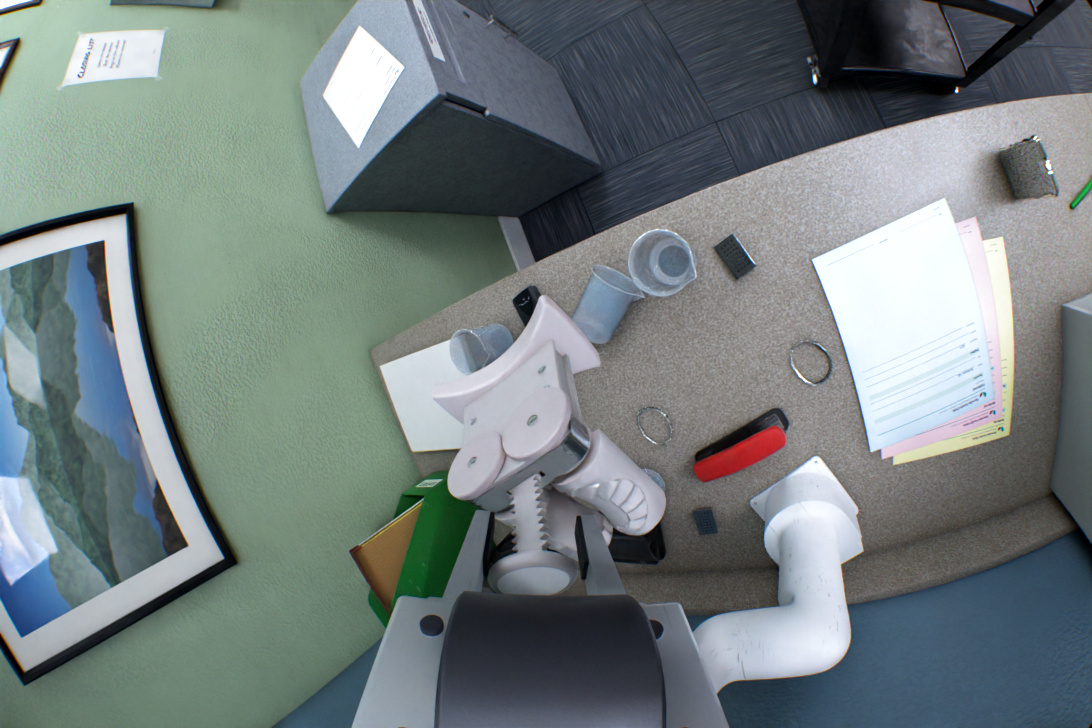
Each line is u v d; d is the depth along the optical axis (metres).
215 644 0.395
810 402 0.425
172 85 0.454
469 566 0.128
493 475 0.195
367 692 0.055
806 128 0.919
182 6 0.405
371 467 0.802
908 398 0.345
